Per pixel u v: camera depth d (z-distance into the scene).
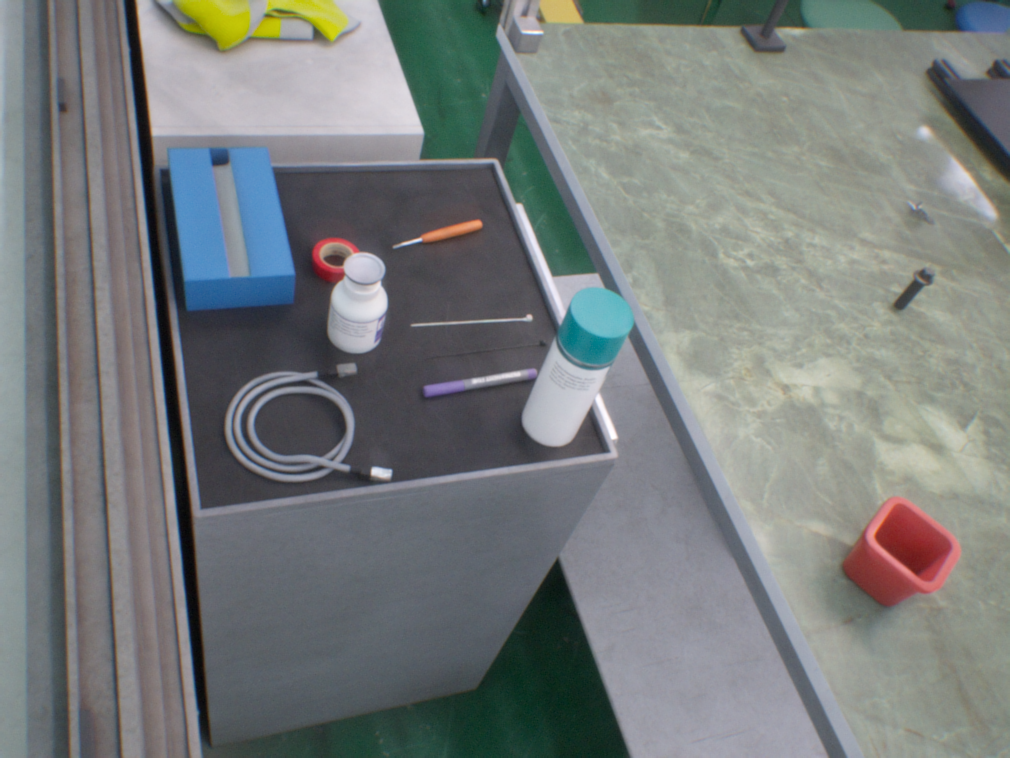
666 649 1.529
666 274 1.172
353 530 0.997
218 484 0.916
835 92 1.530
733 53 1.532
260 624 1.137
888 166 1.433
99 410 0.795
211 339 1.018
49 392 0.808
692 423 1.047
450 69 2.756
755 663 1.550
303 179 1.201
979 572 0.998
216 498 0.907
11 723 0.693
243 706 1.374
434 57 2.775
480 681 1.624
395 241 1.171
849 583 0.952
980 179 1.469
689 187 1.290
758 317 1.162
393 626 1.274
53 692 0.665
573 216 1.292
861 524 1.001
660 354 1.096
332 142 1.323
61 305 0.837
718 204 1.281
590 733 1.655
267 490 0.924
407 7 2.901
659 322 1.117
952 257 1.328
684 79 1.452
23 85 1.098
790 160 1.384
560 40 1.440
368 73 1.413
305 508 0.926
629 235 1.201
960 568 0.996
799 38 1.612
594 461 1.024
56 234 0.884
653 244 1.201
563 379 0.938
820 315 1.190
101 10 1.189
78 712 0.639
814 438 1.061
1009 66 1.661
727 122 1.407
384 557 1.077
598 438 1.055
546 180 2.548
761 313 1.168
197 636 1.603
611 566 1.600
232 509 0.893
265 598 1.078
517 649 1.719
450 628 1.347
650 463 1.751
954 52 1.710
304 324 1.059
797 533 0.975
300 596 1.101
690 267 1.190
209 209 1.065
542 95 1.342
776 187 1.335
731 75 1.490
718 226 1.252
